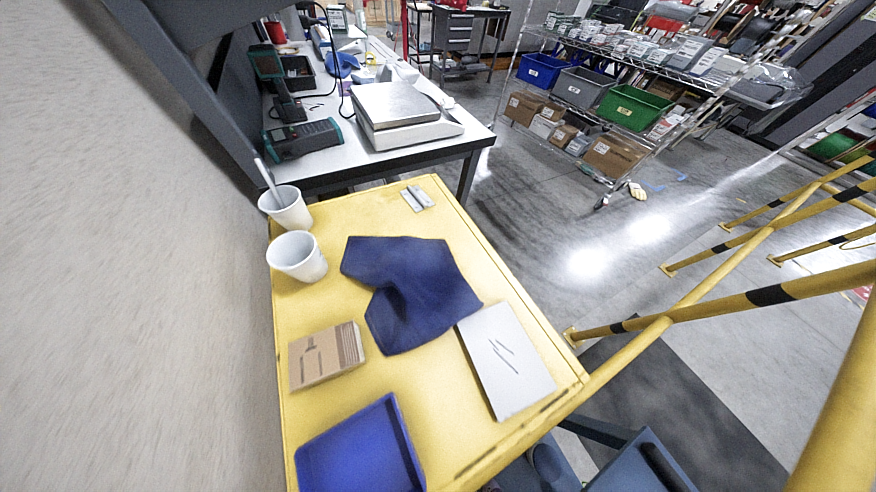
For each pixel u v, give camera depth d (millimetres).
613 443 478
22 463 108
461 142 643
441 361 315
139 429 165
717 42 7131
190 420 205
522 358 312
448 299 346
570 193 1941
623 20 3770
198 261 289
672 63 1156
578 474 865
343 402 280
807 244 1767
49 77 184
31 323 130
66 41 209
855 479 166
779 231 1839
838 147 2333
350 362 272
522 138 2480
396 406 256
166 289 231
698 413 1004
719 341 1225
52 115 179
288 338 320
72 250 164
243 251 404
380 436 260
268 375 343
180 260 262
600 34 1372
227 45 745
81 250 170
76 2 232
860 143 2212
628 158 1567
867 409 199
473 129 696
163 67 279
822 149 2431
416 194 506
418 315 318
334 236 435
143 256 219
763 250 1686
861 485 163
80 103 205
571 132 1812
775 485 858
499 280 400
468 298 340
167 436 181
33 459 112
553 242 1588
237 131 379
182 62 283
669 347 1186
